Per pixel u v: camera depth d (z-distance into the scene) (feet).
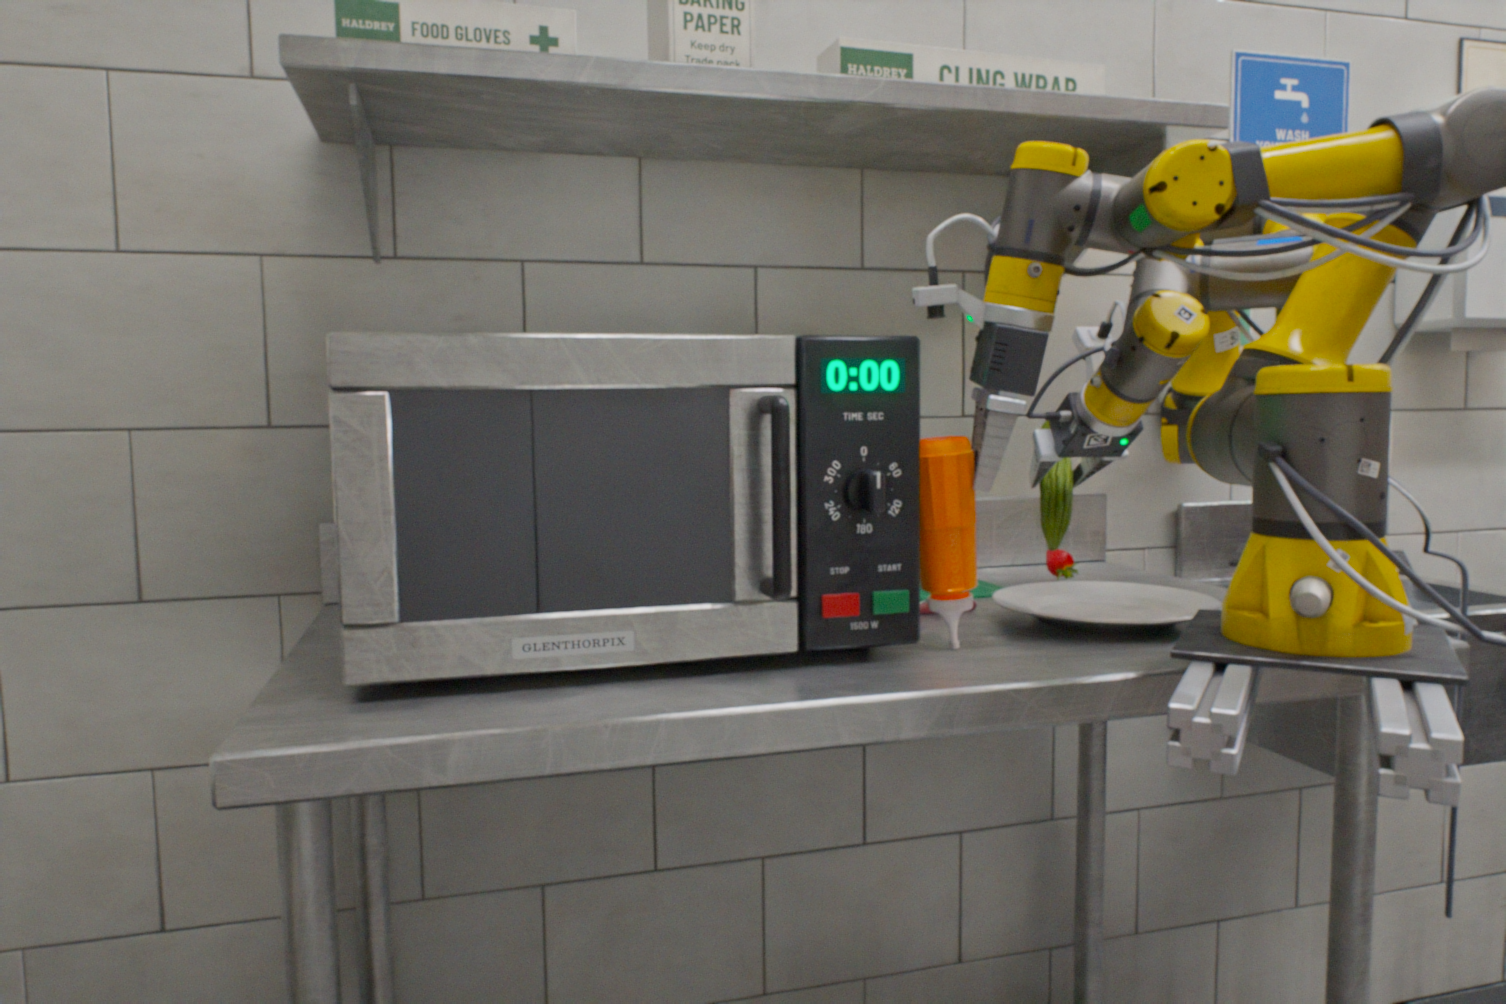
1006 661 3.036
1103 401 3.350
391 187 4.123
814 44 4.507
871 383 2.957
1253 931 5.519
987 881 5.072
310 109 3.594
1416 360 5.486
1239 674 2.326
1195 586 4.268
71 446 3.900
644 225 4.383
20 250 3.812
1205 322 3.062
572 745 2.484
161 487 3.990
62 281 3.847
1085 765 4.894
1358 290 2.784
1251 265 3.117
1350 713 3.390
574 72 3.368
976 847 5.041
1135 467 5.095
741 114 3.735
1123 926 5.301
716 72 3.486
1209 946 5.453
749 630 2.927
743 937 4.766
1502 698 4.387
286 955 2.576
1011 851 5.093
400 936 4.365
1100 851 4.921
